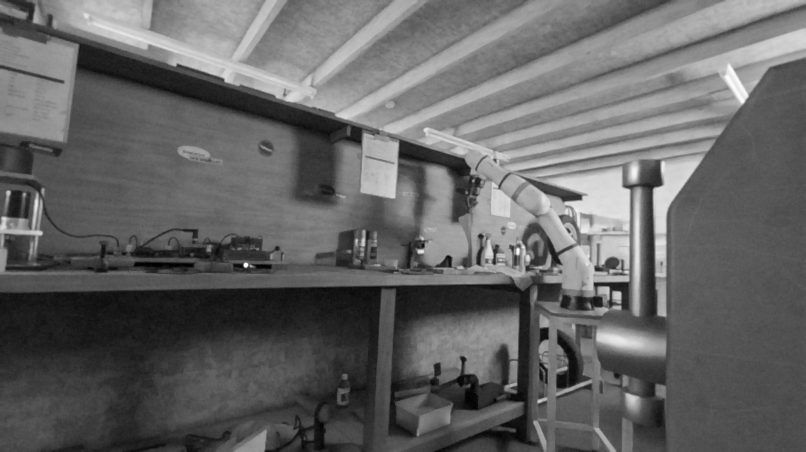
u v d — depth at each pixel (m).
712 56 2.409
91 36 1.156
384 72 3.117
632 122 3.880
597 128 4.156
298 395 1.449
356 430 1.519
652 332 0.127
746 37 2.281
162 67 1.265
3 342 1.154
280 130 1.732
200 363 1.498
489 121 3.886
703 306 0.094
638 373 0.131
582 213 5.734
